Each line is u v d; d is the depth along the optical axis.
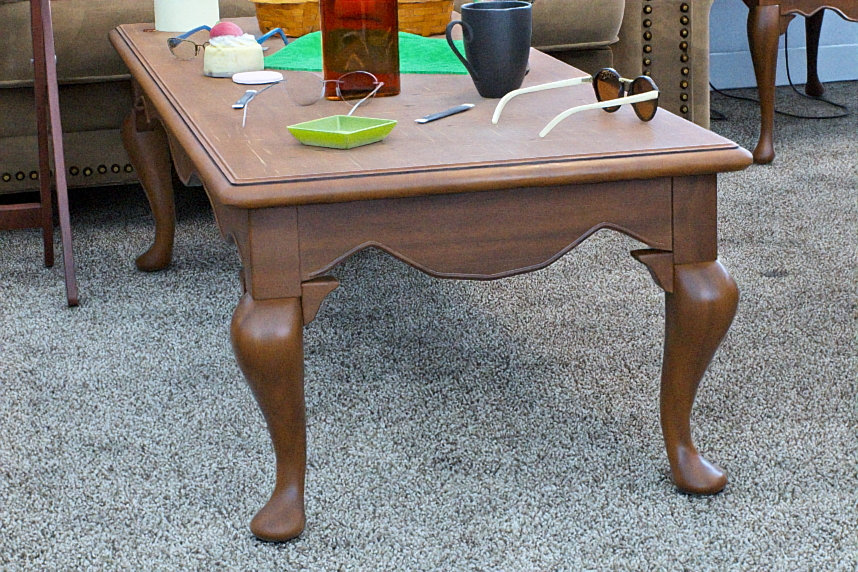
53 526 2.345
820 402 2.686
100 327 3.156
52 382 2.887
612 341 2.995
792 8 4.115
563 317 3.124
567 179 2.223
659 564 2.186
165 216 3.445
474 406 2.722
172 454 2.574
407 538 2.275
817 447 2.522
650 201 2.290
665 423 2.378
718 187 3.985
